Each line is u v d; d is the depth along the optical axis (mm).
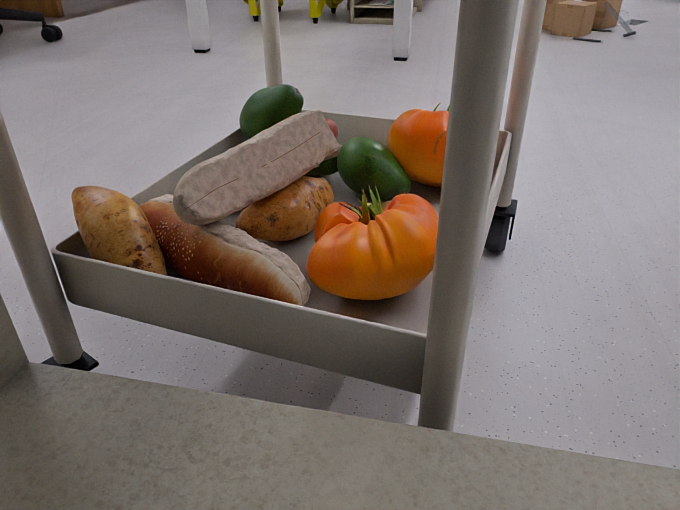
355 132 677
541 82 1421
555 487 261
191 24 1719
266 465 273
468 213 246
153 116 1215
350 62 1633
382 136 667
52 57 1734
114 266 385
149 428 294
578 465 271
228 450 281
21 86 1442
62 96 1357
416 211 384
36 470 272
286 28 2129
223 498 258
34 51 1815
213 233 416
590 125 1133
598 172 930
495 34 206
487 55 210
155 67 1606
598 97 1302
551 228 768
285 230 469
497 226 681
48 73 1558
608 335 574
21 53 1790
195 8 1690
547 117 1180
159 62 1660
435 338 290
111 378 326
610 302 622
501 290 644
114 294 401
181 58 1703
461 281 266
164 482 266
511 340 569
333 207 420
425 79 1458
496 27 205
